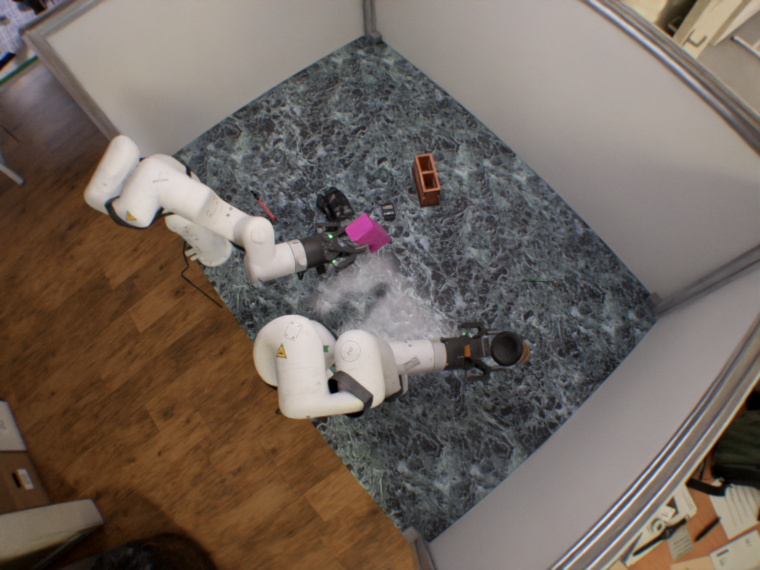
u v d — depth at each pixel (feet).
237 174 4.981
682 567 3.746
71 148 8.530
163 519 6.260
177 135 4.910
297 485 6.430
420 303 4.463
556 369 4.220
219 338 7.149
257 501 6.360
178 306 7.333
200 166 5.039
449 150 4.994
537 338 4.320
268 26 4.498
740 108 2.267
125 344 7.152
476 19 3.920
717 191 2.884
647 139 3.218
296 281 4.568
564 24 3.123
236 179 4.961
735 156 2.555
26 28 2.684
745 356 1.779
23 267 7.685
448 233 4.681
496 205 4.768
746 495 3.926
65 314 7.348
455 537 3.405
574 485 2.582
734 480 3.574
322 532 6.205
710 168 2.820
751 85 8.724
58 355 7.112
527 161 4.874
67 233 7.866
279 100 5.295
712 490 3.691
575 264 4.542
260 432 6.684
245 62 4.725
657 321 4.295
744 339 1.897
